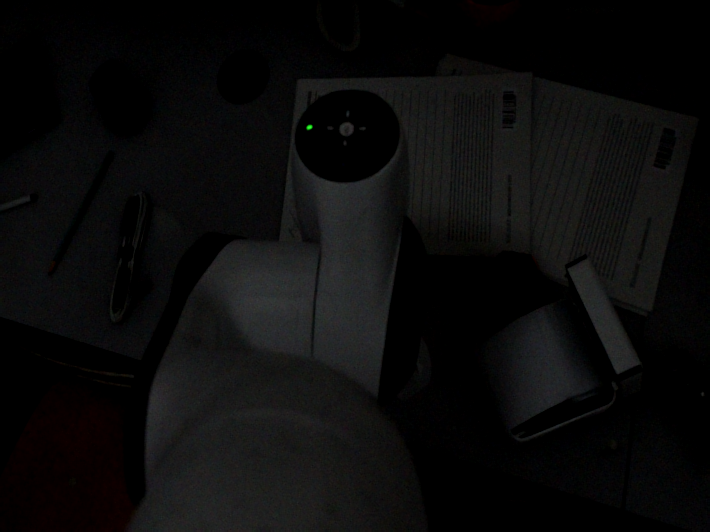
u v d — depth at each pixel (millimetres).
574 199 786
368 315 436
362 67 910
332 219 439
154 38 1010
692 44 803
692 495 671
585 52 841
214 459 210
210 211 897
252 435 217
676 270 738
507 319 764
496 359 706
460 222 807
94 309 893
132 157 953
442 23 902
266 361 286
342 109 452
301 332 447
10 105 1013
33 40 1067
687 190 761
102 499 1162
